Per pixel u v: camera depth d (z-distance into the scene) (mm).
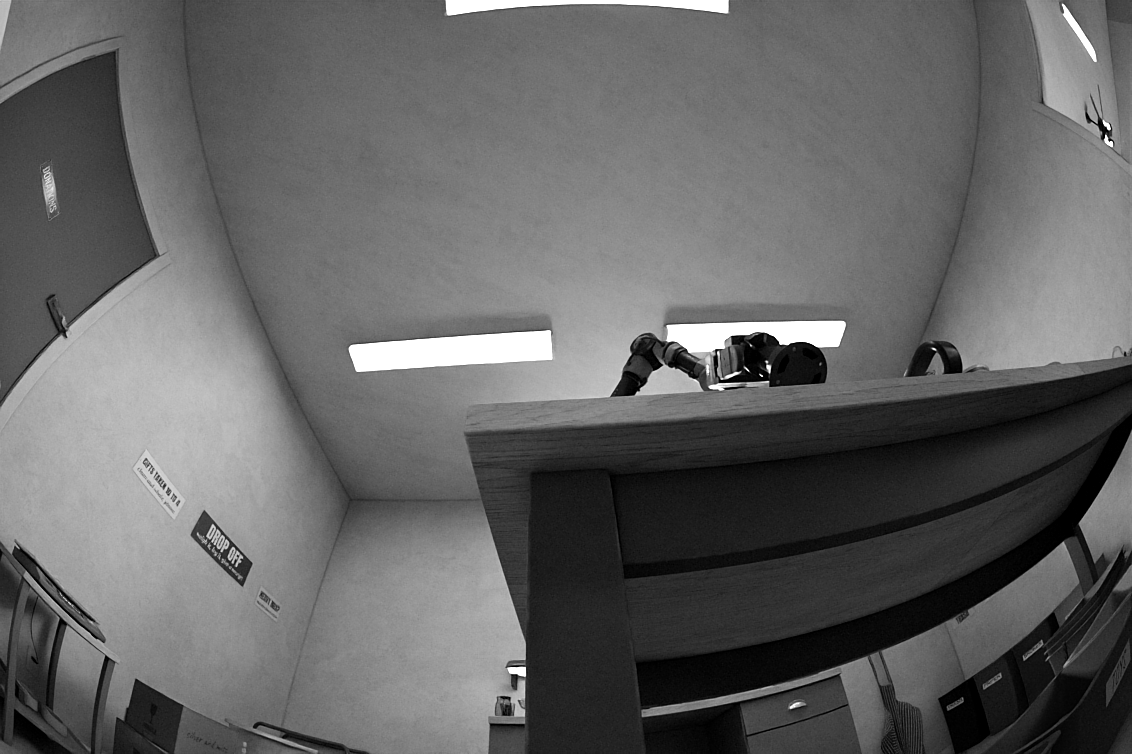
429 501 3223
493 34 1433
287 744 1140
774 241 2007
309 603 2421
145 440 1317
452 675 2143
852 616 705
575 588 272
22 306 638
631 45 1467
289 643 2101
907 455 345
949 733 1252
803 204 1876
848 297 2197
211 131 1527
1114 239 541
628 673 222
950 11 1020
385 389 2552
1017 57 790
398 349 2305
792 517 311
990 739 797
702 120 1658
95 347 1051
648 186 1855
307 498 2612
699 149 1740
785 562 497
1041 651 762
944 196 1751
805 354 440
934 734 1309
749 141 1703
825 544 300
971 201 1693
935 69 1303
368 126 1637
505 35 1438
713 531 310
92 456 1007
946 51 1208
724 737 1536
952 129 1494
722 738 1558
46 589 443
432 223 1942
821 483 334
